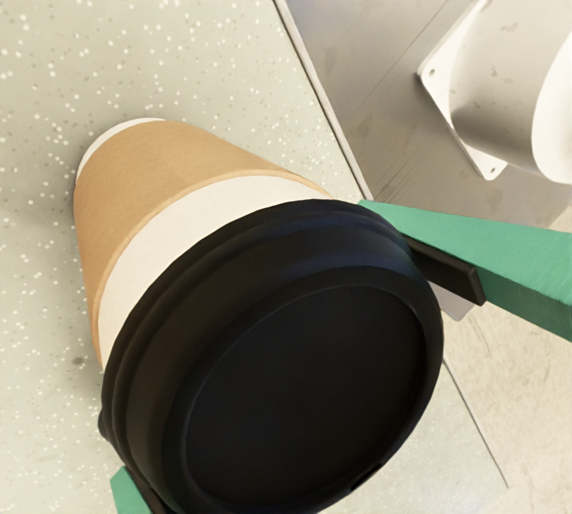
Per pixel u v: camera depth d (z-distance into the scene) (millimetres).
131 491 104
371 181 390
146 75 160
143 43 156
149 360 82
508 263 96
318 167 204
